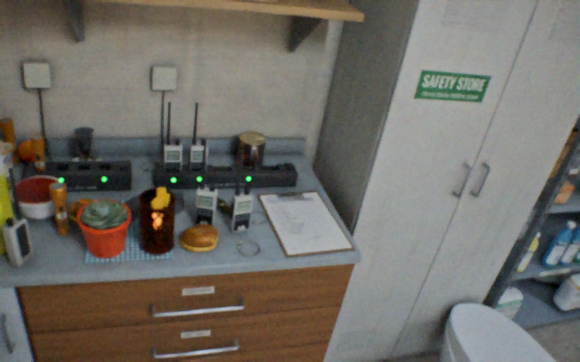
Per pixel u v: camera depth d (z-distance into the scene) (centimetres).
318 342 164.0
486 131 153.1
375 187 153.6
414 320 204.2
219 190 160.1
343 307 184.7
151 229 123.9
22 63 144.1
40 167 142.4
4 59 141.9
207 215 139.4
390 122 140.6
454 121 147.0
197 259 130.3
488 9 127.6
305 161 185.8
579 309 249.8
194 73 162.0
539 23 134.7
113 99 159.2
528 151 164.1
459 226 176.5
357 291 181.4
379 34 141.9
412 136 145.9
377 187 153.8
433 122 145.0
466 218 175.0
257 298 141.8
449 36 129.3
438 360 225.1
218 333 146.3
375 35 144.2
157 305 132.5
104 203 124.4
